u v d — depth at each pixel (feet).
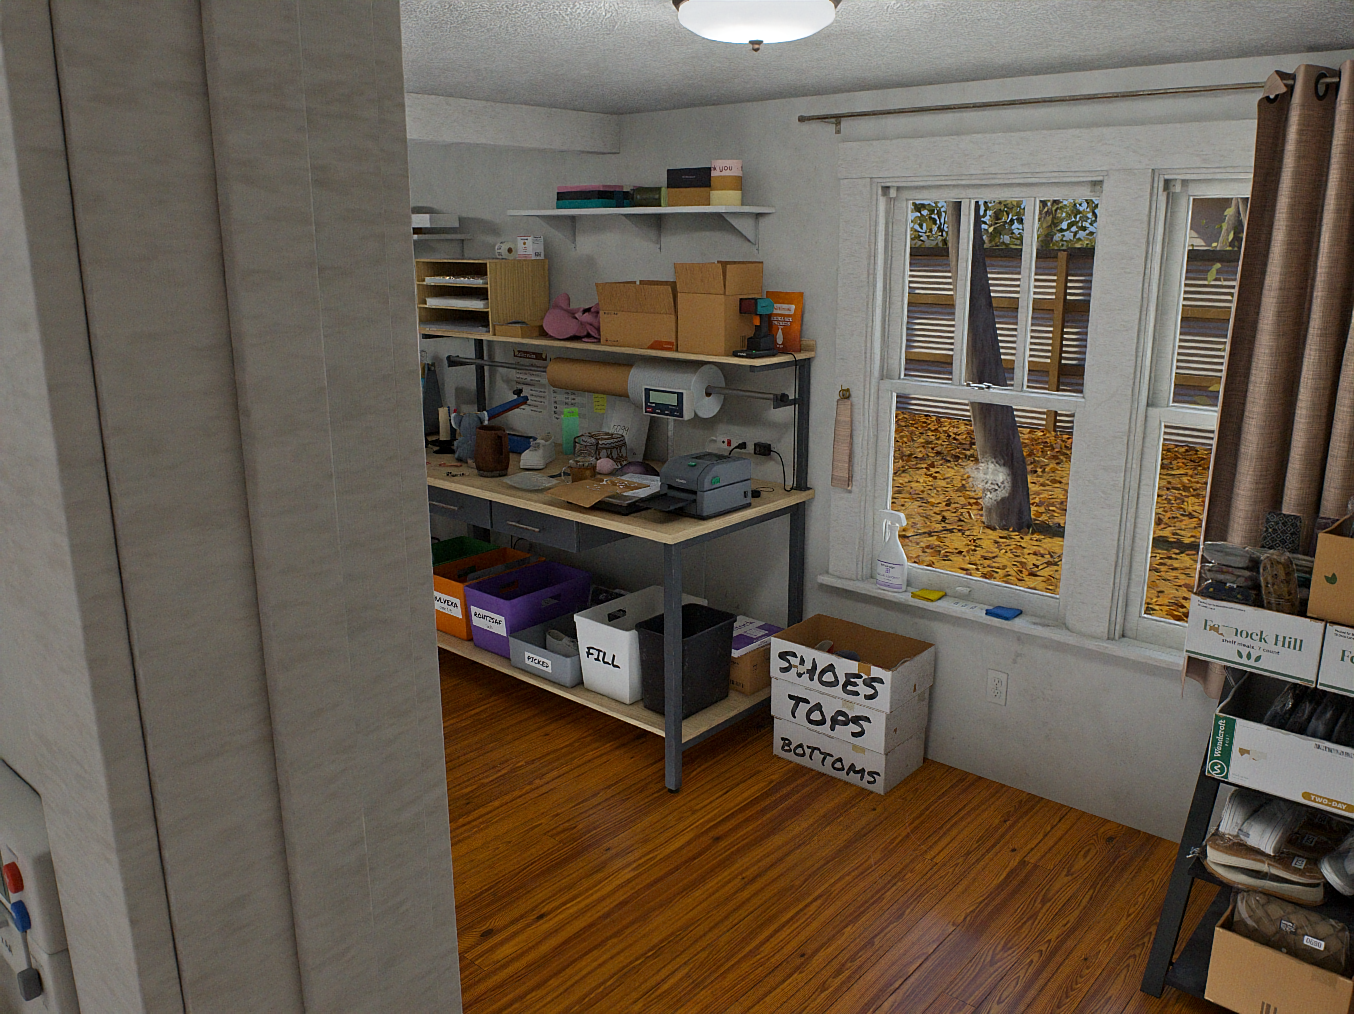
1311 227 8.465
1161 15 7.012
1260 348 8.541
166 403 1.269
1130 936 8.913
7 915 1.654
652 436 13.888
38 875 1.520
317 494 1.403
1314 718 7.382
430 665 1.657
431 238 14.956
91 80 1.149
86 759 1.330
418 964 1.711
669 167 12.877
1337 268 8.132
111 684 1.286
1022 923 9.107
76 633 1.265
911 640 11.697
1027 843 10.311
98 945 1.455
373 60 1.403
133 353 1.231
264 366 1.319
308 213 1.330
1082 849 10.198
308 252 1.339
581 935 8.989
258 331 1.305
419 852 1.677
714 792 11.302
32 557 1.323
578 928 9.081
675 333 11.910
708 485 10.879
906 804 11.042
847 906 9.366
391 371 1.502
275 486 1.355
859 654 12.181
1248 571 7.572
